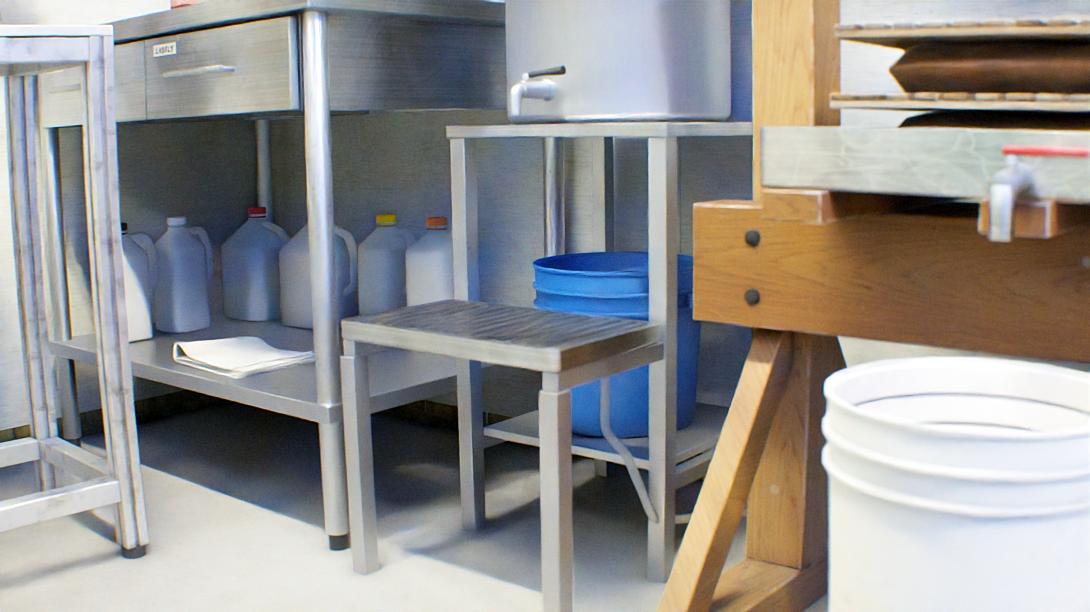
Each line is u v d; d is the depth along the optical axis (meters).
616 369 1.516
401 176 2.532
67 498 1.667
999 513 0.859
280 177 2.808
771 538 1.546
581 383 1.458
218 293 2.761
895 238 1.290
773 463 1.528
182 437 2.497
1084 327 1.161
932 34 1.115
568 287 1.781
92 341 2.332
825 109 1.445
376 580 1.692
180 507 2.021
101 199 1.662
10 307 2.324
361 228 2.640
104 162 1.665
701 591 1.357
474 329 1.565
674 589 1.356
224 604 1.596
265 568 1.736
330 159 1.718
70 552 1.785
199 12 1.792
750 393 1.438
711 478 1.407
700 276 1.468
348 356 1.665
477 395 1.874
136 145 2.534
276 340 2.314
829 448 1.013
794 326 1.391
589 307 1.769
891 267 1.298
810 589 1.555
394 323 1.623
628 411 1.794
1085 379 1.035
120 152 2.503
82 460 1.839
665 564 1.661
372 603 1.607
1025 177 1.001
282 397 1.825
